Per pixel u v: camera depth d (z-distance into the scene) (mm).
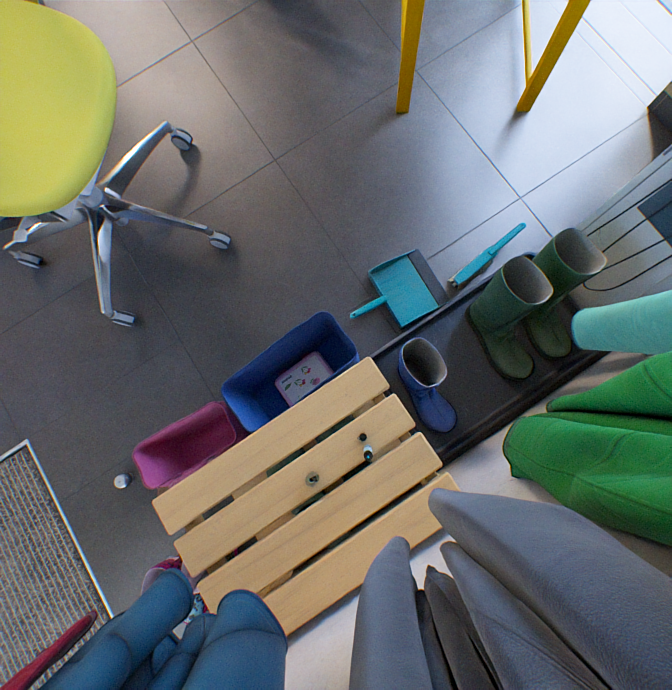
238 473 713
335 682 495
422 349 975
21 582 1139
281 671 421
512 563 267
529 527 294
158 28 1418
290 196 1285
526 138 1273
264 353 908
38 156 758
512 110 1291
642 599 197
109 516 1153
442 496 449
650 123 1258
